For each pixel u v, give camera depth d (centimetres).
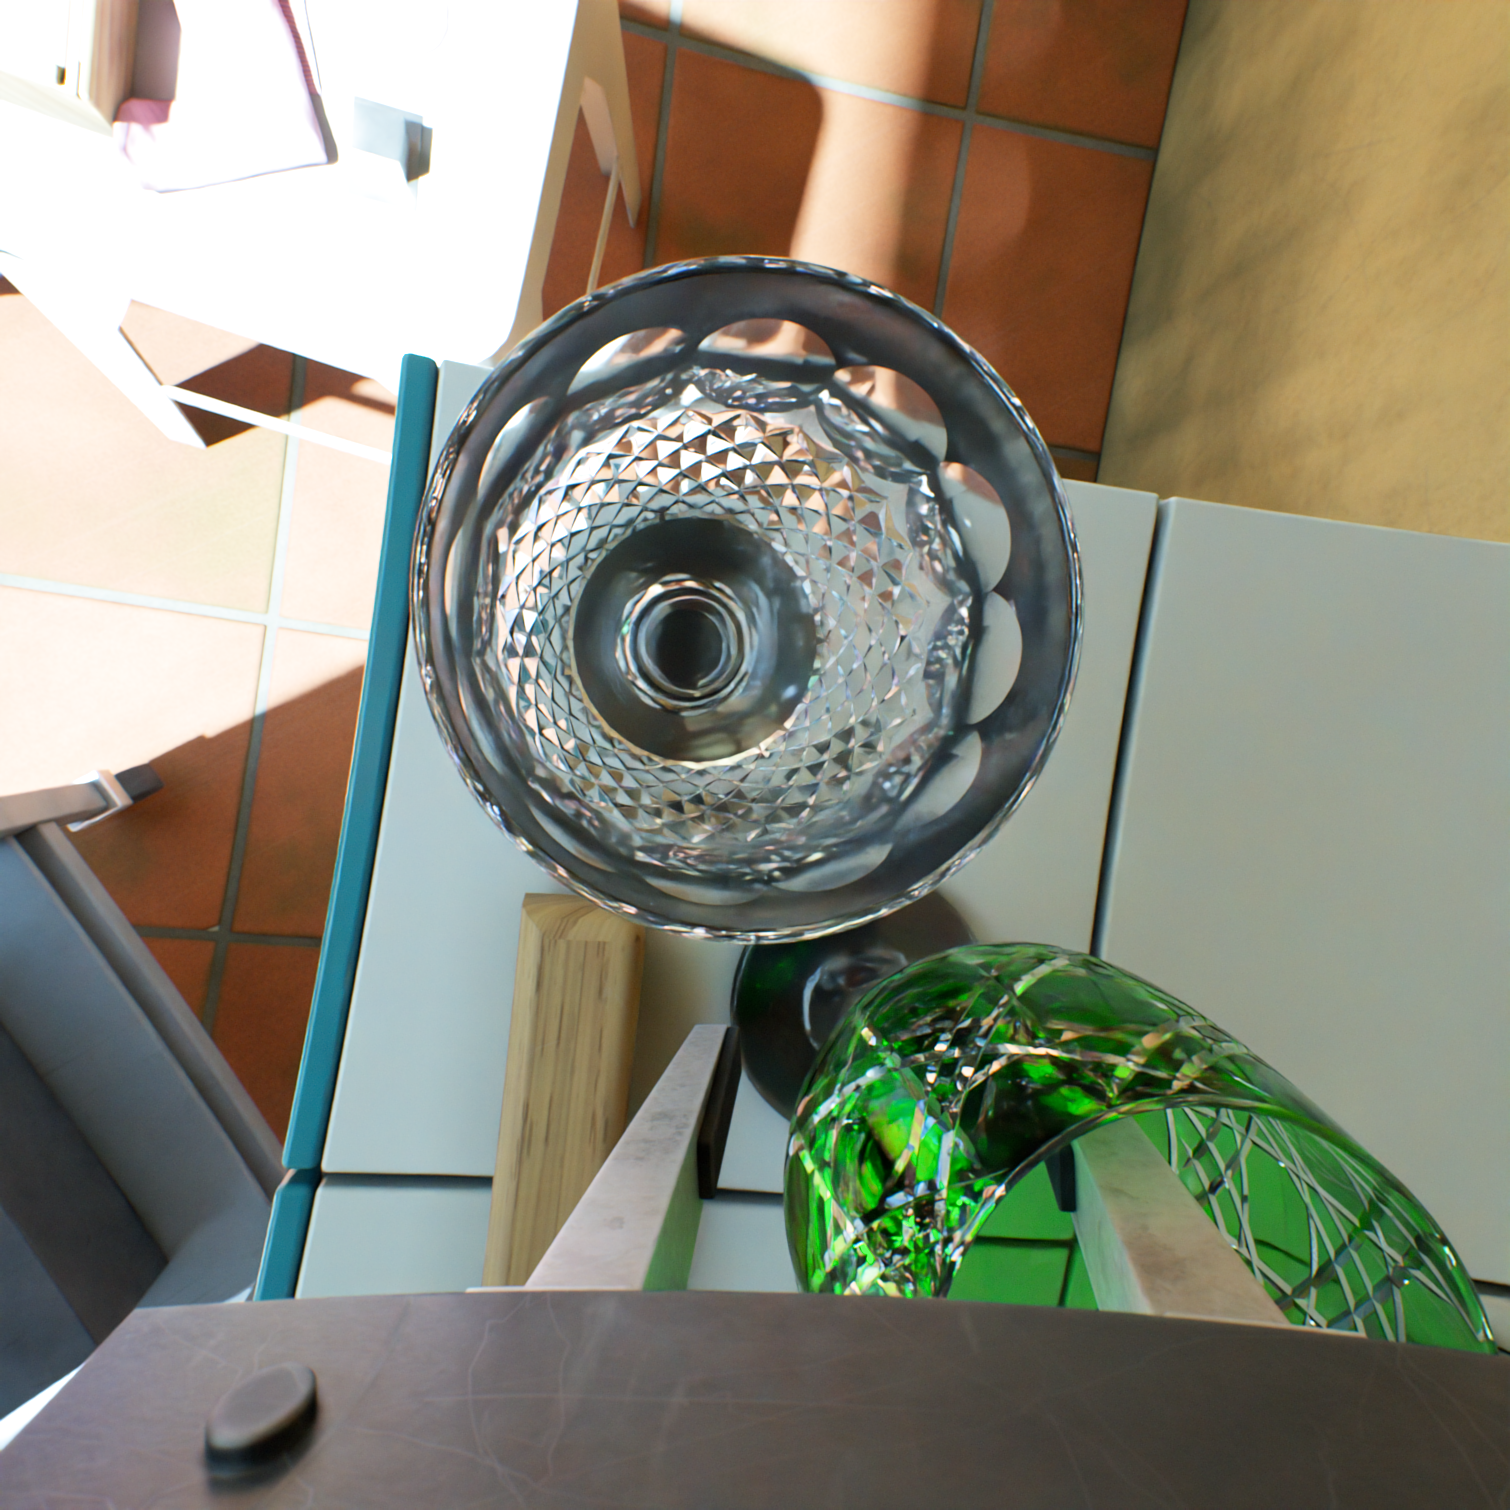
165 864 104.5
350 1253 25.8
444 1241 26.1
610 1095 24.0
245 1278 86.0
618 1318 8.2
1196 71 112.8
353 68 63.4
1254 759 29.0
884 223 113.1
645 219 109.3
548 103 65.3
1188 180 110.0
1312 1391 7.5
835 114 111.9
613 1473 7.0
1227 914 29.0
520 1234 23.7
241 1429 7.3
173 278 63.3
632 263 109.2
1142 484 107.9
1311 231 89.2
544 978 23.6
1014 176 115.2
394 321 64.1
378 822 25.7
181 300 66.4
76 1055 83.6
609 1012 23.8
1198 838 28.8
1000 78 114.5
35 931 82.8
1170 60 117.2
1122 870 28.5
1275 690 29.0
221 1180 85.5
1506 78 73.8
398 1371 7.9
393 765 25.5
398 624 25.4
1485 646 29.8
